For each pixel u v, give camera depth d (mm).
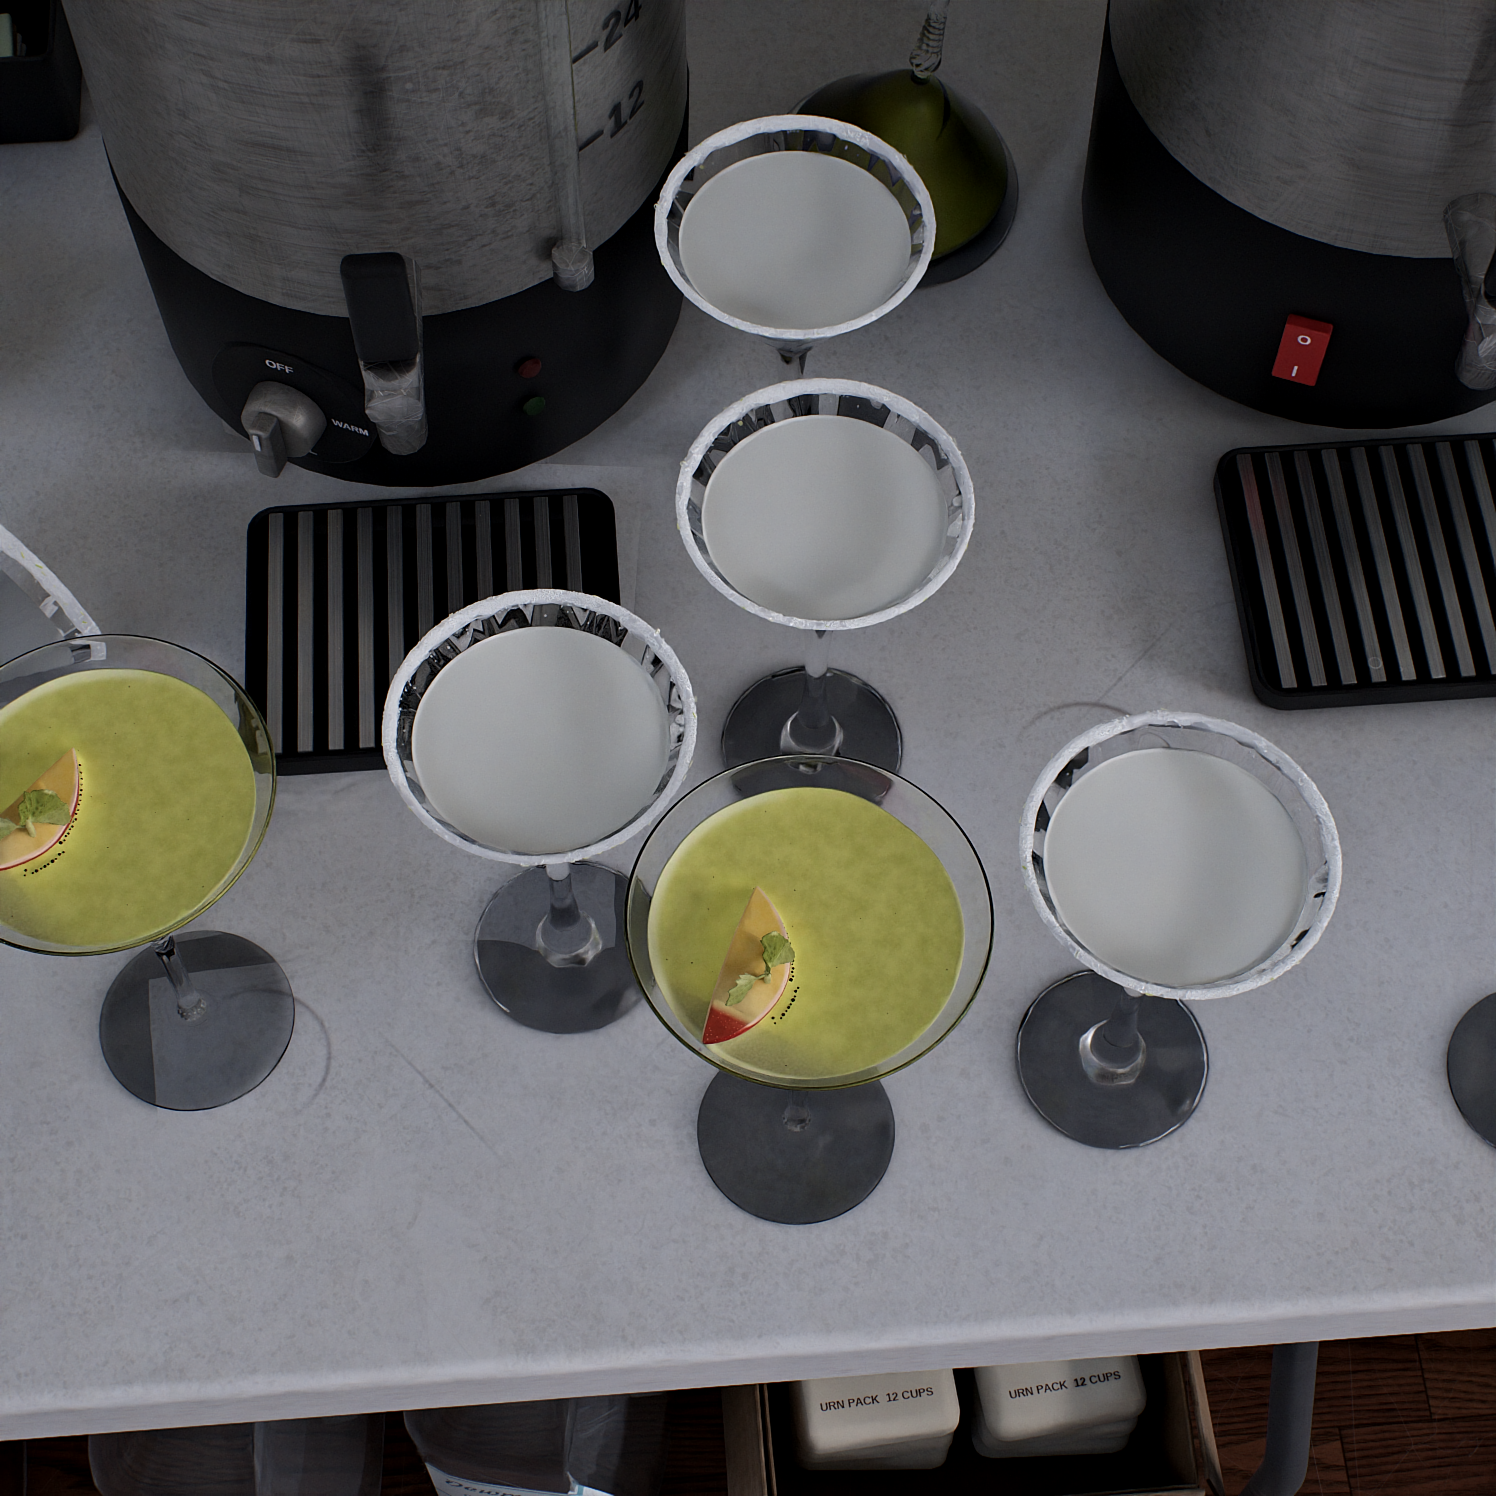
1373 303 1048
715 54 1240
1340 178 993
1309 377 1081
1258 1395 1688
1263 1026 1010
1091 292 1176
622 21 937
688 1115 991
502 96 918
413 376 942
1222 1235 971
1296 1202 977
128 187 1016
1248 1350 1702
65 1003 1011
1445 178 982
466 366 1037
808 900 840
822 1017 821
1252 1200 978
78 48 970
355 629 1086
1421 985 1019
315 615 1089
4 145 1210
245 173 942
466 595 1094
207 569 1103
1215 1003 1015
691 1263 965
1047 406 1146
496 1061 1001
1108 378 1154
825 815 854
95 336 1160
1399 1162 985
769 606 904
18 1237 967
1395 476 1111
